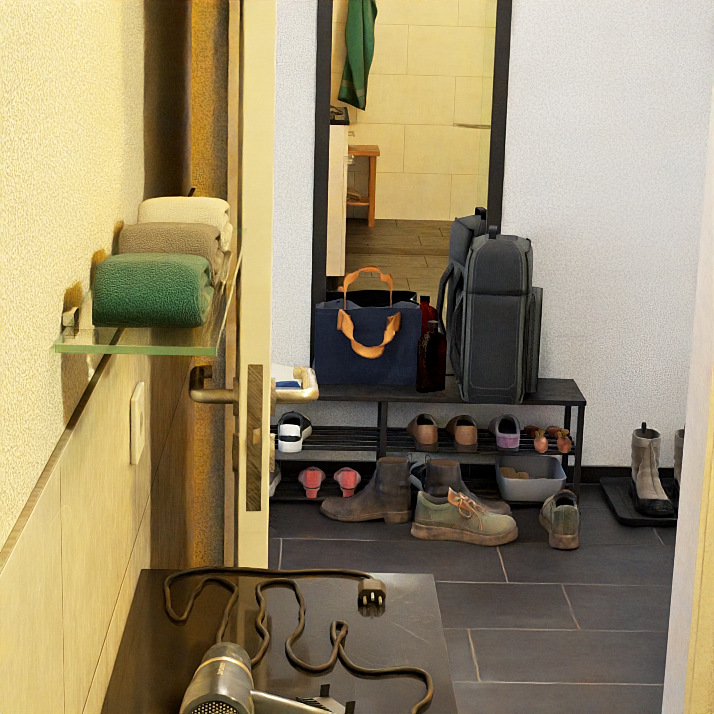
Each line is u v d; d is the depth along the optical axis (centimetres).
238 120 284.3
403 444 492.4
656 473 497.1
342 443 491.9
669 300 506.0
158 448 235.2
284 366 501.4
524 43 485.7
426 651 190.2
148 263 146.4
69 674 149.9
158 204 181.1
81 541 156.1
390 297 501.7
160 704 174.9
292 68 485.9
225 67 293.7
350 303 500.7
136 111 203.5
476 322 471.0
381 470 475.6
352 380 494.4
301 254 499.7
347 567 443.5
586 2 483.2
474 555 455.1
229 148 296.5
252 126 202.7
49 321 139.1
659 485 495.5
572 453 488.8
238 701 160.3
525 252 468.5
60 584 143.2
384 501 477.2
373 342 492.1
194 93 294.7
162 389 239.7
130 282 144.8
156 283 144.8
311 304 501.3
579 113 491.2
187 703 160.5
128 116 194.8
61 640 144.5
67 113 146.5
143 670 183.0
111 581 181.2
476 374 474.6
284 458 515.5
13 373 122.6
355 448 487.0
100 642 172.4
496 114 488.5
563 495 468.6
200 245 162.5
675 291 505.3
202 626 195.3
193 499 310.9
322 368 493.7
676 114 492.0
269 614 199.5
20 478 126.6
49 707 138.3
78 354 157.1
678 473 502.5
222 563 316.9
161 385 237.9
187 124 286.1
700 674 324.2
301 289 502.3
